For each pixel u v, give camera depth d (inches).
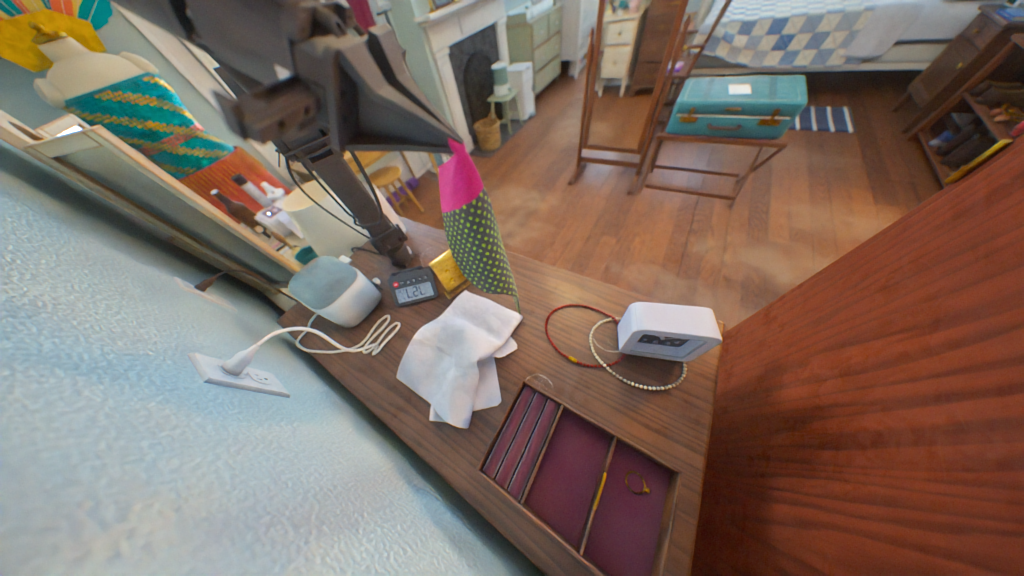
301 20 4.79
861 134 76.75
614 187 83.23
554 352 18.06
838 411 11.25
